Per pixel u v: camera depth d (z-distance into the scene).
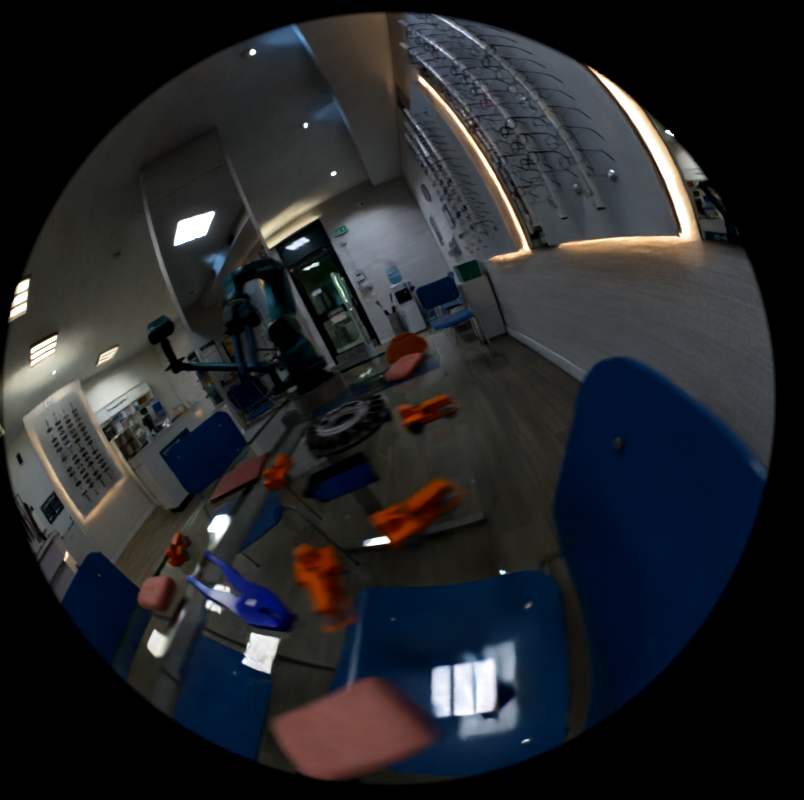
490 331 2.661
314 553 0.181
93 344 2.456
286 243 4.295
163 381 5.645
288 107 1.160
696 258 0.230
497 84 0.365
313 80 0.876
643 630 0.052
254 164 1.887
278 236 4.236
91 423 2.040
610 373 0.147
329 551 0.187
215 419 1.030
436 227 3.516
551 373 1.607
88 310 1.700
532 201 0.850
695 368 0.388
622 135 0.169
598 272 0.777
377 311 4.846
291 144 1.845
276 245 4.297
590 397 0.177
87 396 3.023
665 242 0.328
